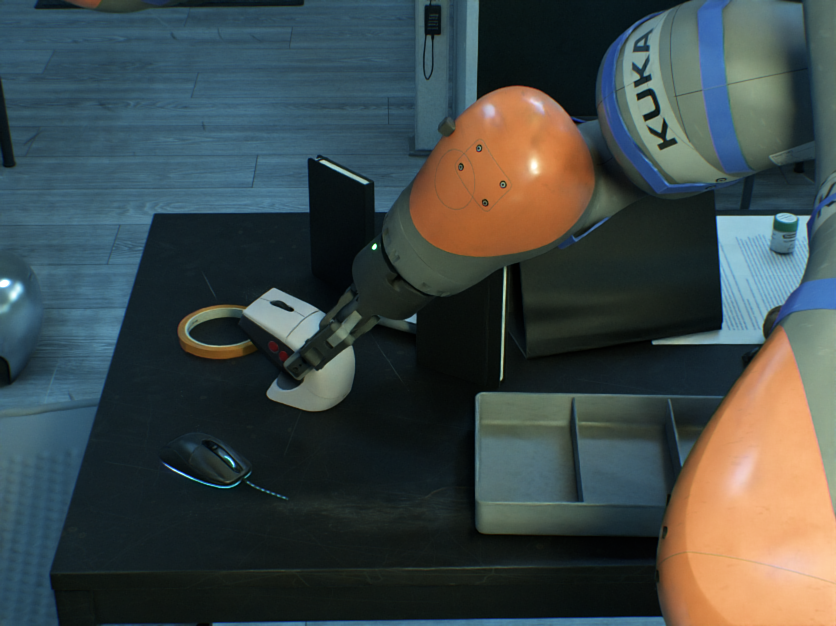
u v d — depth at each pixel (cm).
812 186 369.1
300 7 482.0
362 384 151.0
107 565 126.6
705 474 81.2
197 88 421.7
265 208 356.6
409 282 133.3
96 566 126.5
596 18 389.8
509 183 121.6
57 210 355.0
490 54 393.7
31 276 290.3
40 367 295.4
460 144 124.3
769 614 76.2
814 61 96.1
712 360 155.3
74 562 126.9
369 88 422.5
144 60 440.4
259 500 134.5
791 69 107.9
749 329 160.6
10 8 479.6
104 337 305.3
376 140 391.4
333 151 385.2
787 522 76.8
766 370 83.7
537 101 123.0
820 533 75.9
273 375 152.3
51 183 367.8
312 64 438.4
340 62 439.9
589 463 139.1
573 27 390.8
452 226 126.6
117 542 129.3
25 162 378.3
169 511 133.0
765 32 108.9
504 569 126.9
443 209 126.5
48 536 174.5
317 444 142.0
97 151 384.3
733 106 108.6
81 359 298.0
